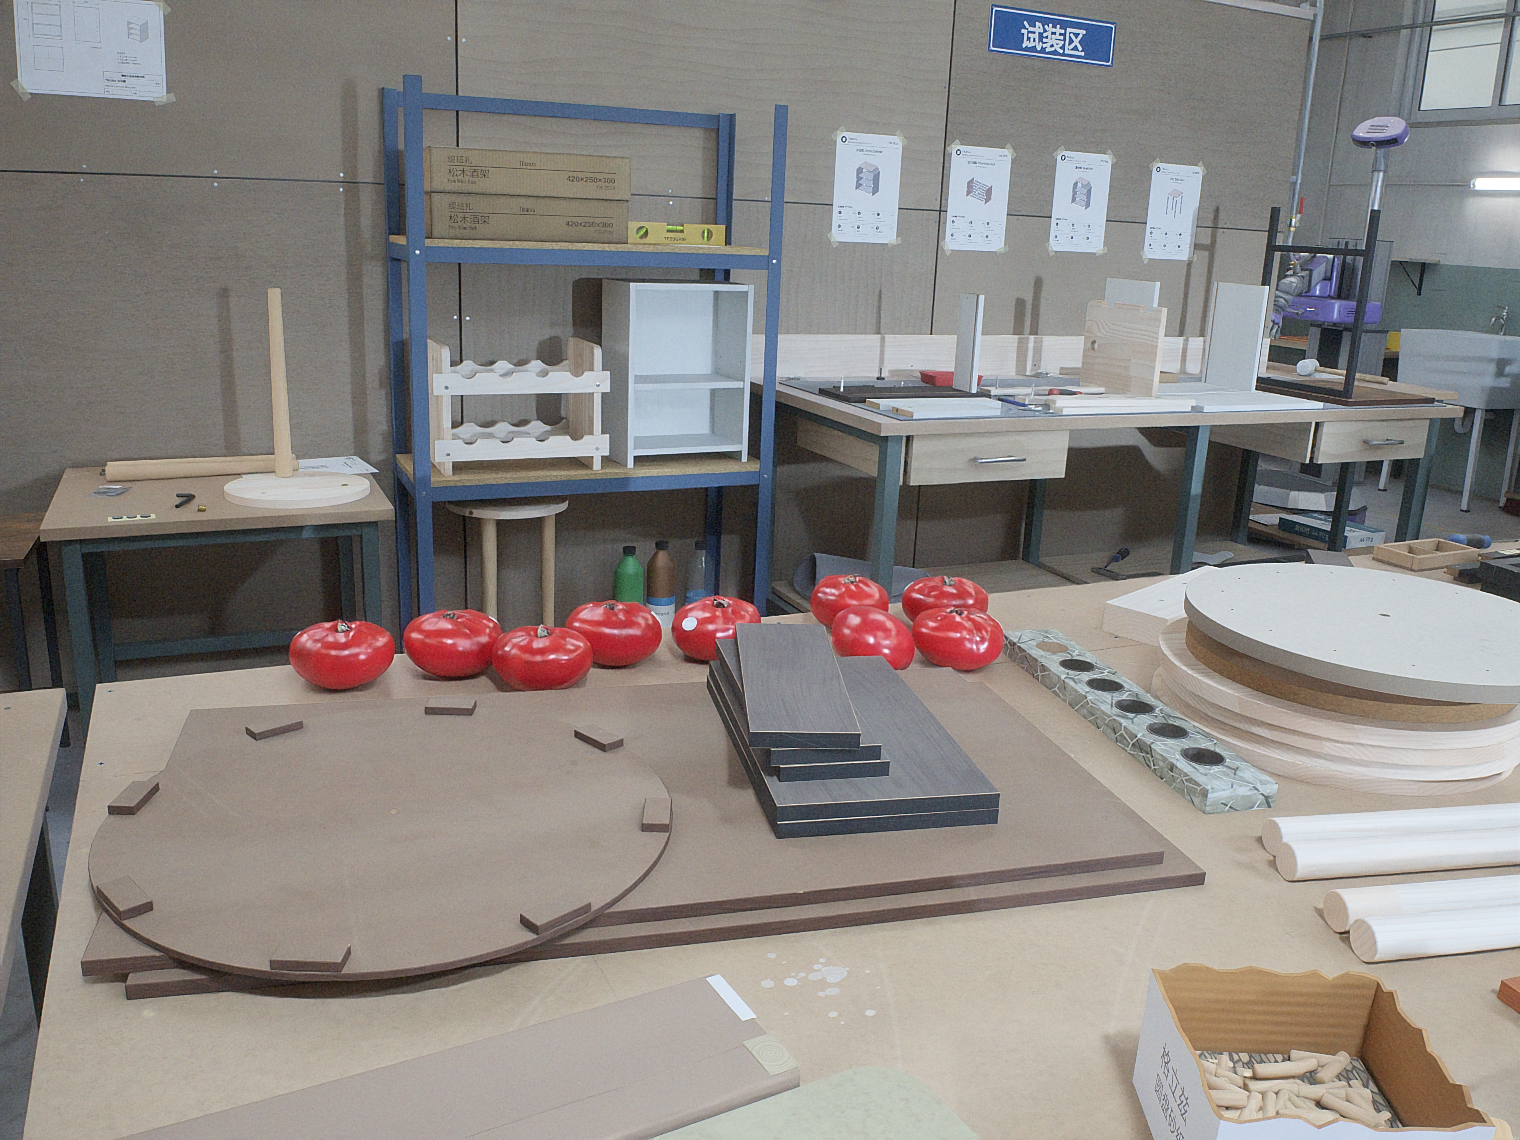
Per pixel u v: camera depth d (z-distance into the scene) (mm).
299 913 836
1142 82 3757
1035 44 3563
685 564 3533
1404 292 6763
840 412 2912
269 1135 639
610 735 1132
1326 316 4878
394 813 991
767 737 1006
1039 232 3741
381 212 2943
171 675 3017
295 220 2867
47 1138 657
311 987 805
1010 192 3662
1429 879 1004
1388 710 1151
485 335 3125
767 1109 688
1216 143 3937
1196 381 3834
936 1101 699
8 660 2850
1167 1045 687
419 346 2716
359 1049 747
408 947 804
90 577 2807
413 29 2864
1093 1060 767
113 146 2669
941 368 3683
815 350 3492
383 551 3160
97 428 2804
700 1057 719
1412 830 1043
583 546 3388
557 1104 675
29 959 1272
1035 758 1156
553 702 1240
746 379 3129
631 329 2956
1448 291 6515
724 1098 688
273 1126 646
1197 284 4054
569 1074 699
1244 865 1019
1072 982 849
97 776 1084
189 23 2668
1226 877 998
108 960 782
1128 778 1177
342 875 887
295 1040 752
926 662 1472
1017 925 918
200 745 1102
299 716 1176
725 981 794
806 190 3388
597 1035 735
